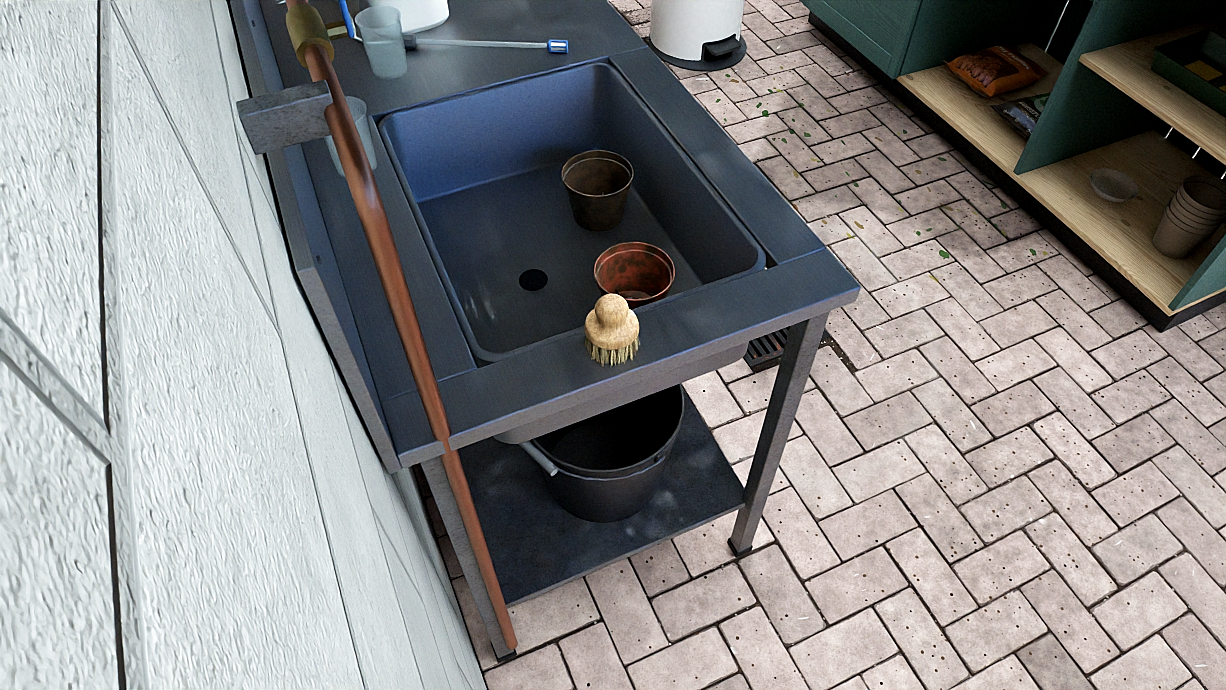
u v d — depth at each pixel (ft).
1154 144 7.964
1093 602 5.282
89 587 0.401
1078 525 5.651
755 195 3.682
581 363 3.056
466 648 4.247
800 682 4.971
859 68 9.431
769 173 8.159
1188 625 5.162
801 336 3.588
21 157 0.502
